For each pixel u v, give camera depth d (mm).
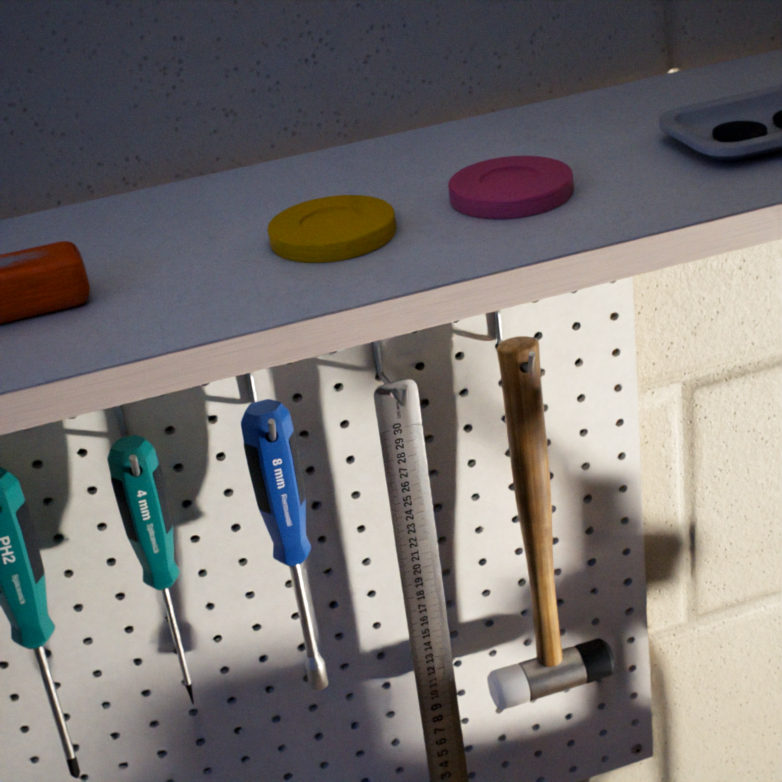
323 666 858
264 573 877
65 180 759
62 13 721
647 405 940
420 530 856
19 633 787
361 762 968
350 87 784
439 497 892
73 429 796
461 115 811
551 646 910
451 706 923
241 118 773
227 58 756
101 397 578
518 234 642
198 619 877
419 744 976
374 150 767
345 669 930
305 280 626
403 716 961
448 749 939
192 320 603
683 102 774
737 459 984
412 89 795
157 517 781
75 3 721
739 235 638
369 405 847
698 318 922
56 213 740
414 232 659
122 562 843
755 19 841
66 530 822
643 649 1001
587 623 975
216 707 910
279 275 634
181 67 751
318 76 776
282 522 805
